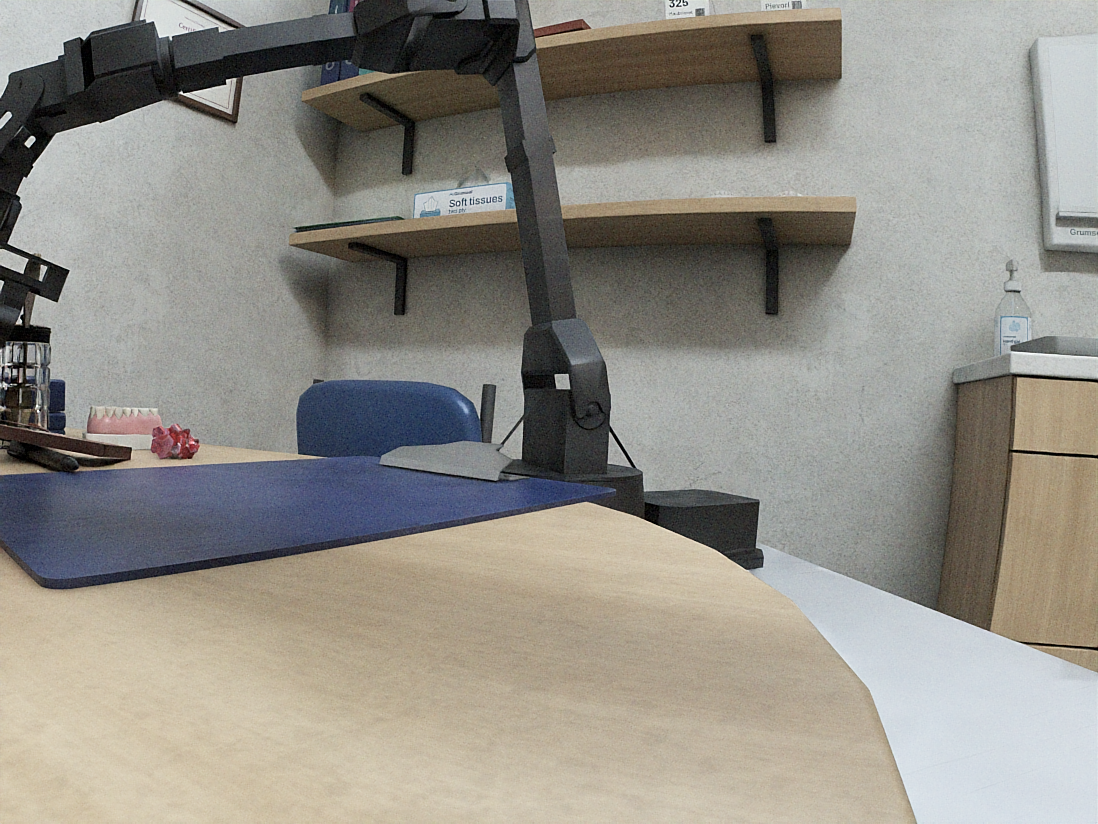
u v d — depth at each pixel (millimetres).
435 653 147
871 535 1238
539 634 162
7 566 178
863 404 1240
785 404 1311
